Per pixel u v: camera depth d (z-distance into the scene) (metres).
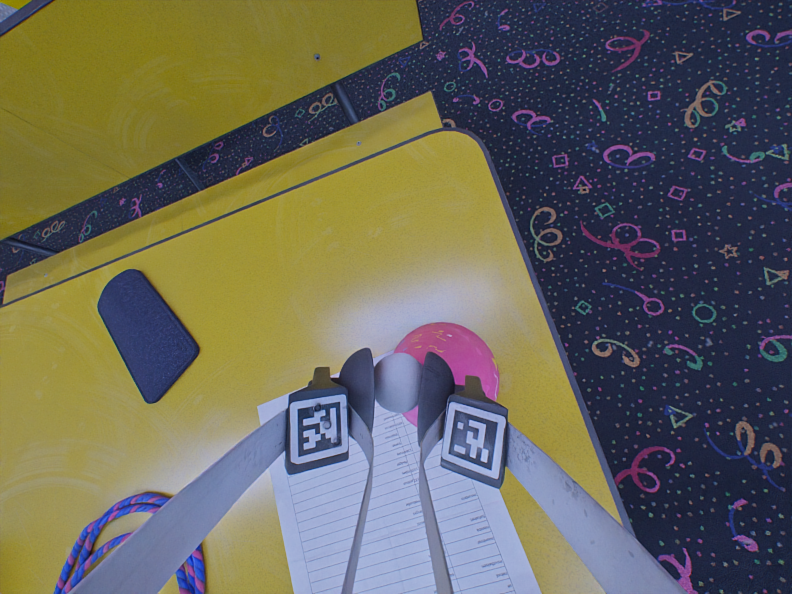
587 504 0.057
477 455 0.092
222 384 0.345
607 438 0.838
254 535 0.296
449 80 1.252
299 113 1.446
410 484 0.268
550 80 1.128
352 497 0.279
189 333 0.373
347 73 0.610
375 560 0.262
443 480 0.262
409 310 0.305
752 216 0.862
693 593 0.725
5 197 0.708
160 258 0.419
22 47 0.467
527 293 0.277
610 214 0.966
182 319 0.384
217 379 0.349
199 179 1.534
